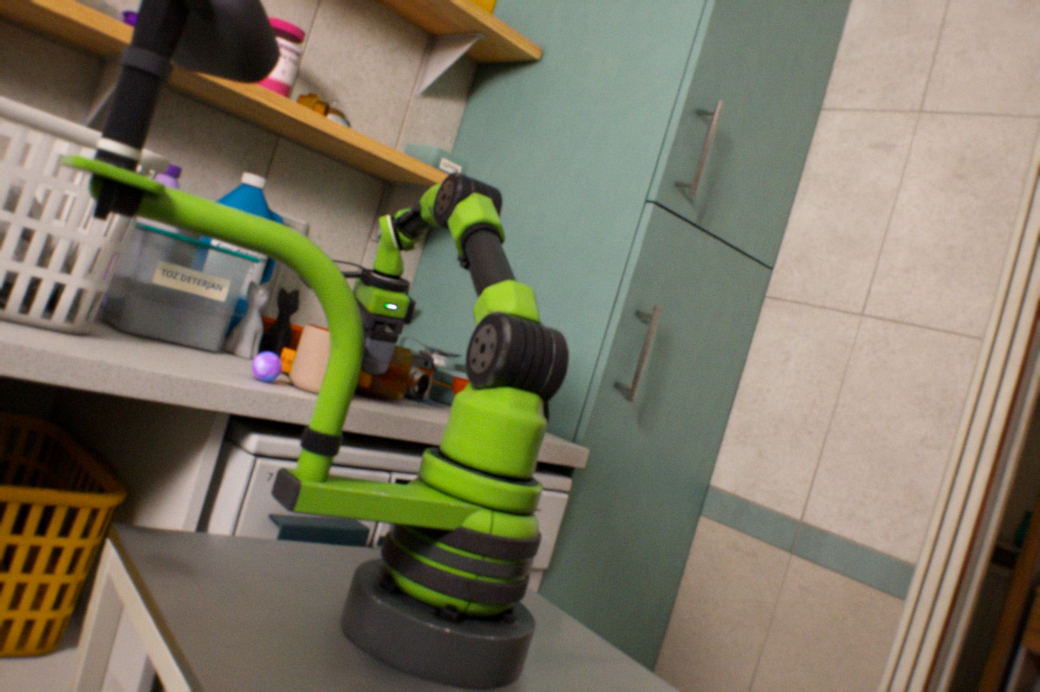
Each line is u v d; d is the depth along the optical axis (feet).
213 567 2.645
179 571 2.526
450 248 5.767
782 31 5.167
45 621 3.240
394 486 2.334
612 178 4.883
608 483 4.875
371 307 3.678
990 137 4.870
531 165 5.382
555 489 4.498
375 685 2.180
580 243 4.947
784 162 5.480
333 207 5.439
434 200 3.244
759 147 5.246
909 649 4.548
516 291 2.656
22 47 4.057
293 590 2.660
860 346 5.158
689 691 5.444
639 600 5.341
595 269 4.824
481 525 2.387
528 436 2.487
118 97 1.808
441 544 2.387
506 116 5.653
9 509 3.030
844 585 4.921
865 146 5.406
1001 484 4.589
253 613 2.392
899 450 4.871
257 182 4.624
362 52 5.362
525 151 5.449
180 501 3.239
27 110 2.709
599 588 5.018
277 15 4.932
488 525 2.393
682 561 5.603
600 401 4.675
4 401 4.294
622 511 5.025
